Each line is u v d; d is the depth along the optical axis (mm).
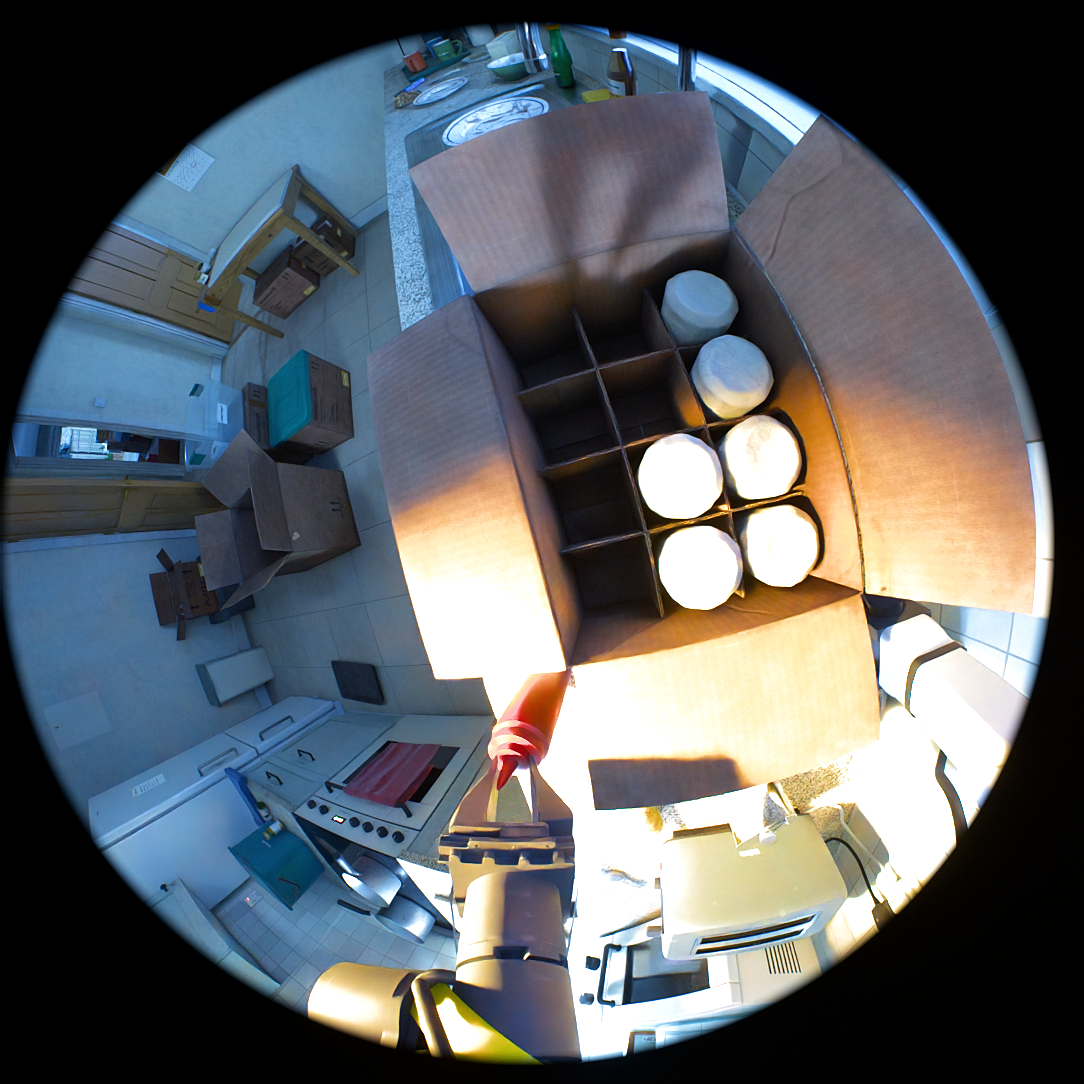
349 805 809
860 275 82
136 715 981
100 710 738
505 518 218
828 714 142
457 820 141
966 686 66
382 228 1425
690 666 190
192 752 978
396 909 558
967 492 67
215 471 1126
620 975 264
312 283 1534
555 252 186
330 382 1379
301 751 1129
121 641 1045
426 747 1083
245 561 1354
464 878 117
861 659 142
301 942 432
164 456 2284
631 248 181
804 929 126
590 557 357
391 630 1579
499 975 54
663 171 120
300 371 1194
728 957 177
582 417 346
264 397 1332
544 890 108
